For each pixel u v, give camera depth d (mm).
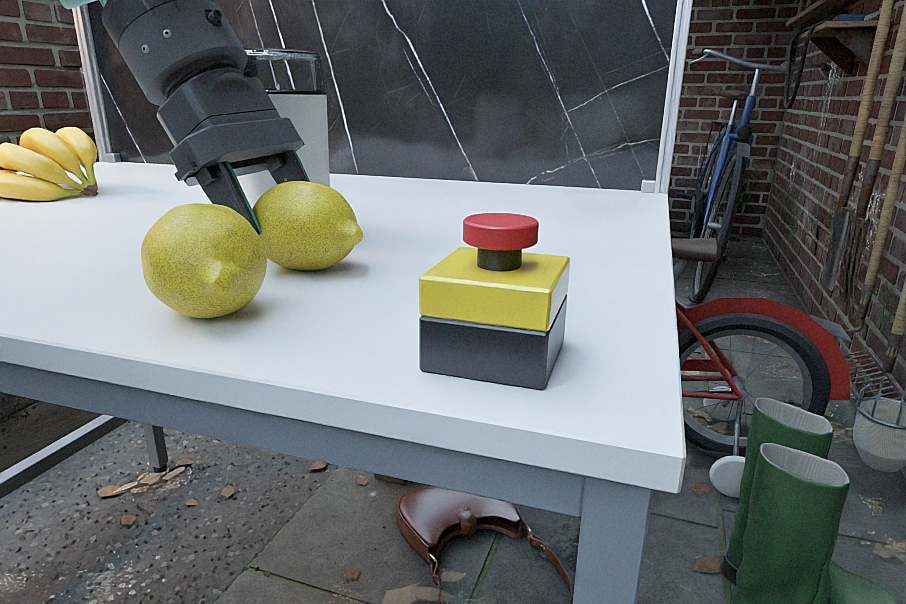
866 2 2322
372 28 996
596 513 283
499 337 299
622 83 903
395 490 1416
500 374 305
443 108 1000
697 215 3164
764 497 909
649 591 1134
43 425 1548
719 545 1259
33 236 607
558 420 274
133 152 1231
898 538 1277
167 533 1274
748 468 1081
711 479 1400
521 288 288
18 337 361
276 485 1431
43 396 386
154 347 348
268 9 1043
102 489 1400
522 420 274
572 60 915
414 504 1288
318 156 595
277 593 1120
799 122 3281
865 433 1315
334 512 1340
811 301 2571
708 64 3786
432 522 1240
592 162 952
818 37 2403
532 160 981
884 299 1774
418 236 625
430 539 1191
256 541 1254
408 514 1258
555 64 924
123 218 697
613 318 401
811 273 2645
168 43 448
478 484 299
